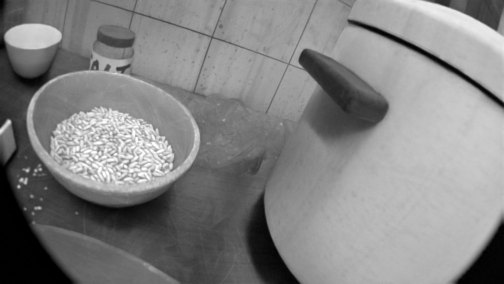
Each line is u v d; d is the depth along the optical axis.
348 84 0.153
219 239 0.246
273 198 0.265
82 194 0.158
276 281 0.213
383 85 0.168
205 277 0.190
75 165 0.200
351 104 0.146
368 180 0.162
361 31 0.213
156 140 0.309
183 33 0.538
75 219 0.169
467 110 0.113
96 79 0.297
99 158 0.229
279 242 0.224
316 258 0.181
